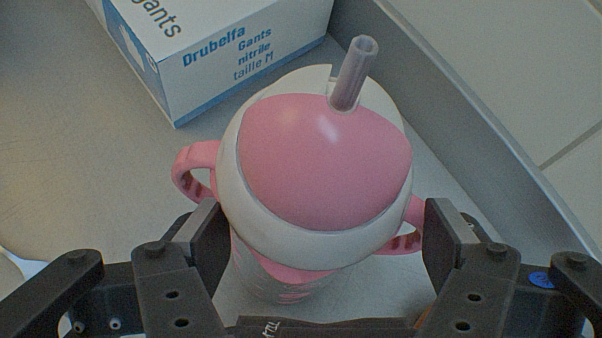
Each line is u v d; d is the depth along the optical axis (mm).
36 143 253
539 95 194
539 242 237
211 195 185
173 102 242
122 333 100
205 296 74
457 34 218
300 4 245
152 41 209
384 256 254
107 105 268
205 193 182
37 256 229
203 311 70
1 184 241
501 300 70
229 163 119
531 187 221
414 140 285
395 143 101
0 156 247
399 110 289
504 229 259
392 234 127
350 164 97
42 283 86
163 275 81
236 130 121
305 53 300
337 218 105
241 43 239
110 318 98
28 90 266
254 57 261
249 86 285
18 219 235
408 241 174
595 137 177
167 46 209
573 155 194
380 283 248
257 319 79
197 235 113
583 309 78
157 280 79
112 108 268
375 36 266
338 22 290
